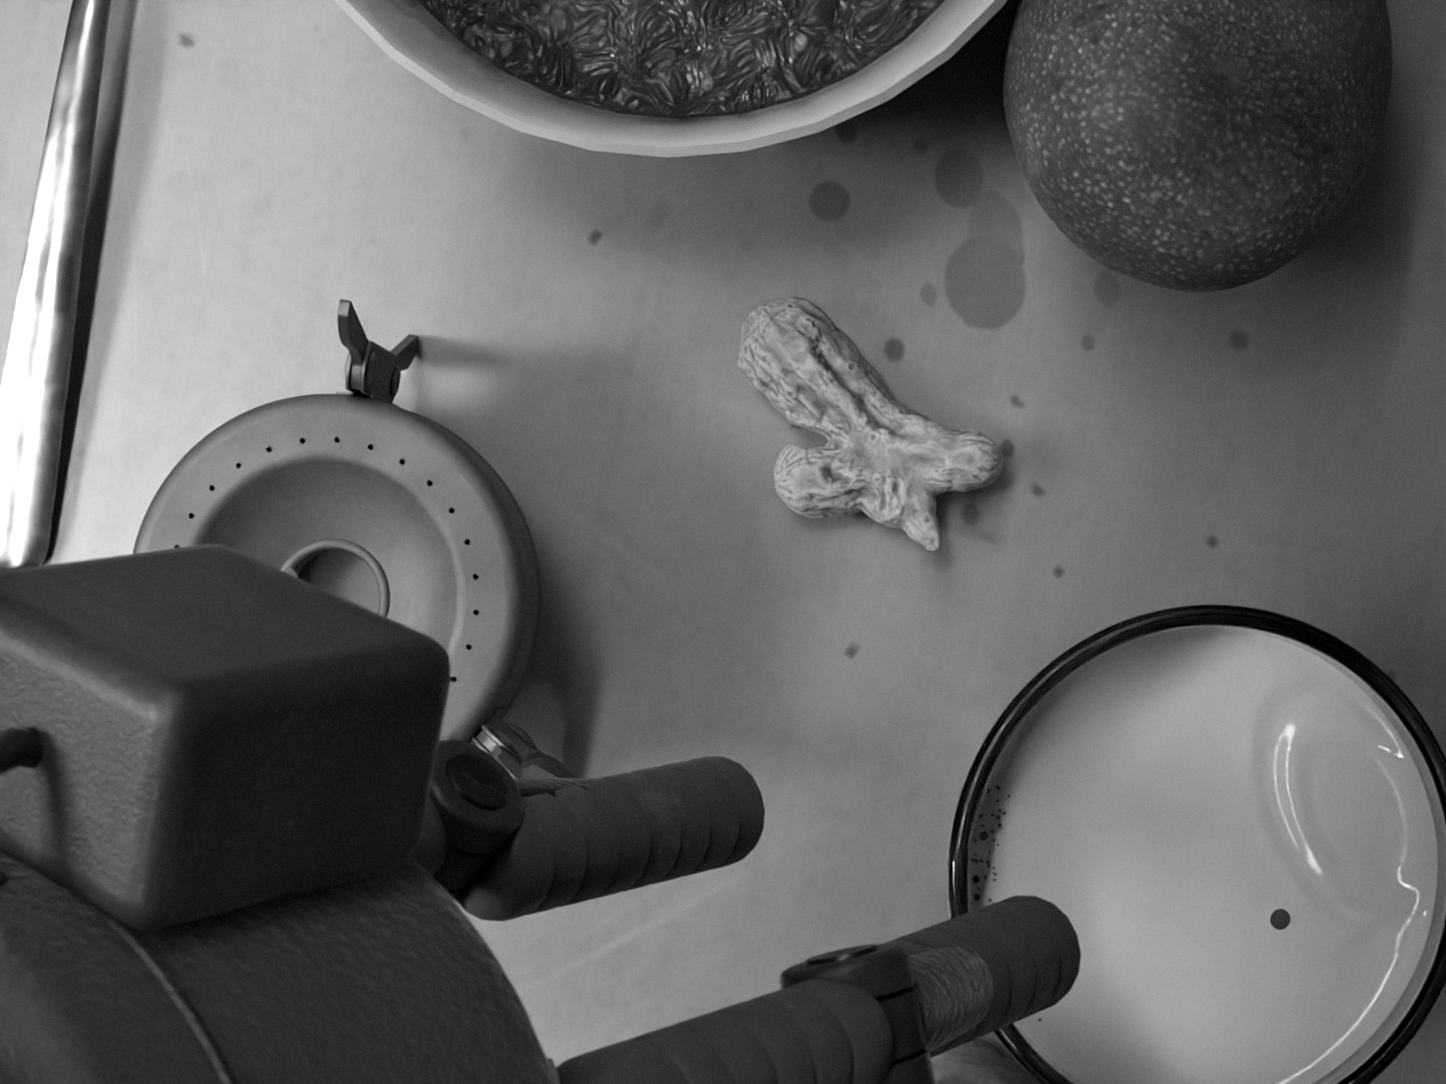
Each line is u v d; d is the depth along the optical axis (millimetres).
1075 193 470
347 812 271
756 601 544
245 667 260
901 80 484
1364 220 524
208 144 563
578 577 550
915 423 527
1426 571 522
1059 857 422
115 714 256
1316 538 526
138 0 566
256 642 266
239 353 561
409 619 514
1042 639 534
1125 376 532
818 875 541
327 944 272
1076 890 422
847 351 530
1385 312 524
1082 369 534
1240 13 454
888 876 539
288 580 285
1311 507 526
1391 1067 522
